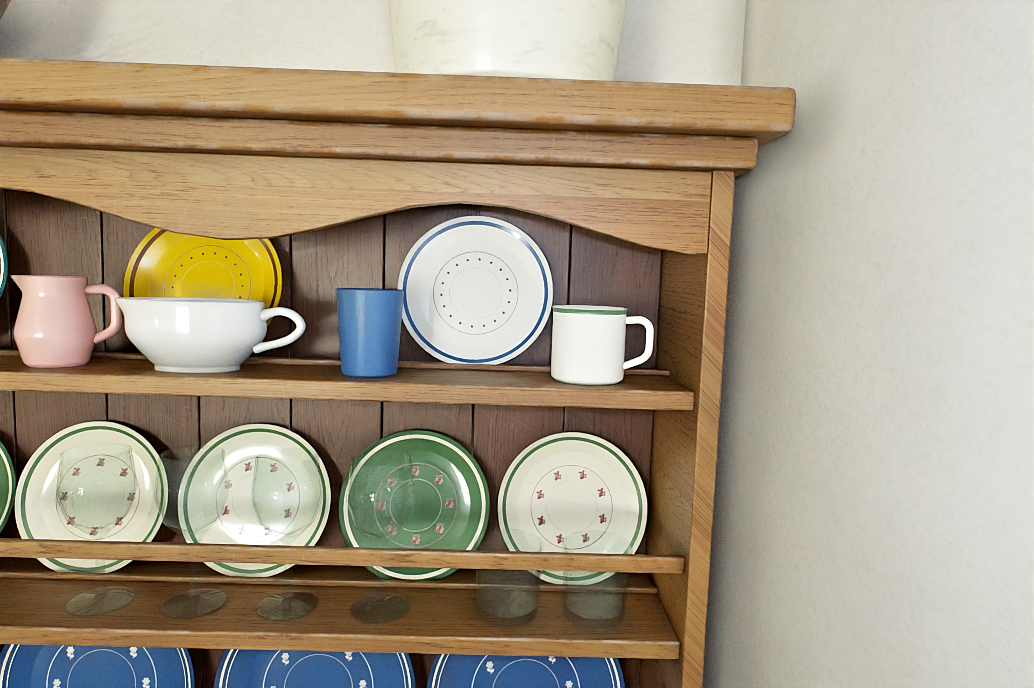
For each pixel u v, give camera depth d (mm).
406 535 827
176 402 836
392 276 824
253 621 707
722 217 638
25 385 656
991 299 392
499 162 626
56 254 816
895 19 500
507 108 581
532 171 631
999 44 392
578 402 666
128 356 761
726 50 831
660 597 785
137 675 853
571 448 843
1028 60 370
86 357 712
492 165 630
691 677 684
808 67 645
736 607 794
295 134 605
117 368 697
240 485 831
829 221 593
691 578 673
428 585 793
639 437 849
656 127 592
